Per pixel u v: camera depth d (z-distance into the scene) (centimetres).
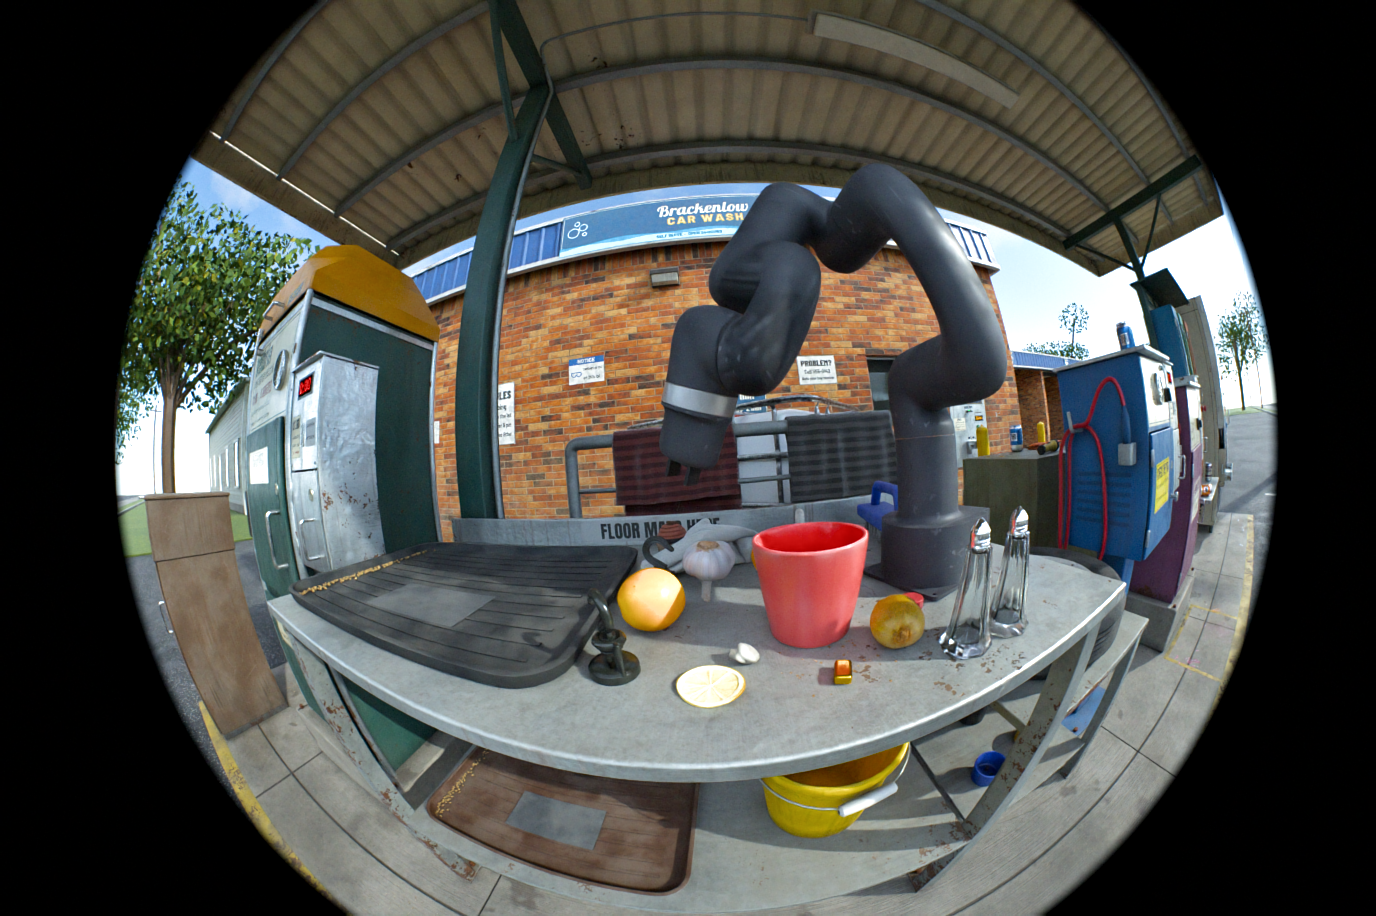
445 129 85.8
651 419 326.0
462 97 72.1
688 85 99.8
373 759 19.3
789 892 15.4
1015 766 14.4
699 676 21.9
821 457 93.7
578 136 125.1
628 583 30.0
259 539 31.4
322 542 30.9
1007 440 308.7
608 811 34.6
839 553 22.7
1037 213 131.1
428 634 23.6
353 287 46.3
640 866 22.4
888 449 93.8
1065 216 114.7
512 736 13.8
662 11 54.7
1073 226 120.1
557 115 96.3
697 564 34.6
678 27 63.8
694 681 21.3
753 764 12.7
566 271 335.3
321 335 39.7
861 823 26.1
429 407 81.8
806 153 142.1
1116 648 17.5
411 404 73.9
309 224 74.9
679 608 29.6
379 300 56.3
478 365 71.0
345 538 36.2
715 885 18.7
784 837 27.4
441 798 25.5
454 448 334.3
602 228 317.5
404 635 22.0
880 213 23.4
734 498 100.1
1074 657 13.9
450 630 25.5
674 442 33.3
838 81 89.3
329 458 34.6
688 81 97.2
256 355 32.4
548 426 330.0
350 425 40.1
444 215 147.0
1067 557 42.9
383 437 62.6
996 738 38.1
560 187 163.6
